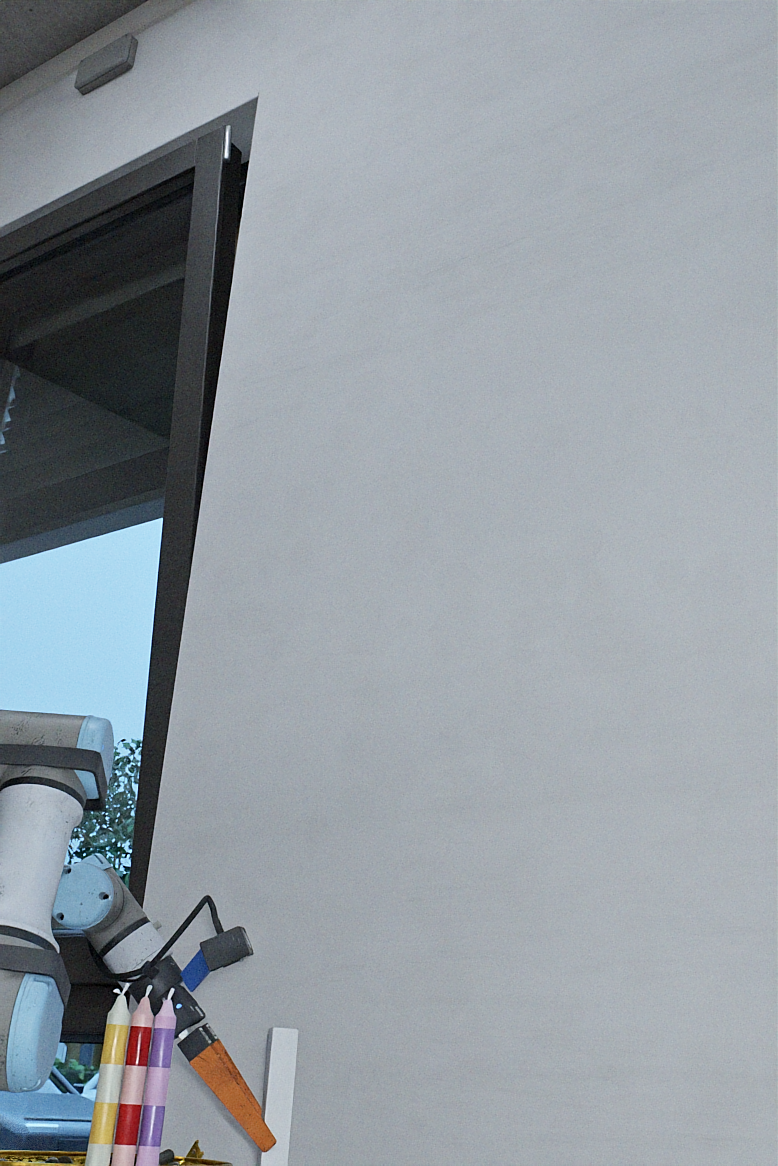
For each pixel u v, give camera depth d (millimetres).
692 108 1763
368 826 1567
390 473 1808
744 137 1684
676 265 1659
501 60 2063
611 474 1577
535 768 1462
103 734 1001
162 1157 1219
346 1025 1465
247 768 1728
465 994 1393
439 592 1660
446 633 1624
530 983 1354
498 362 1775
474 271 1885
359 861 1552
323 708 1693
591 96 1897
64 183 2795
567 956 1342
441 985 1415
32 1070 820
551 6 2046
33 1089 834
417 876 1494
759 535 1420
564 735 1458
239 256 2268
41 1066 837
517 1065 1323
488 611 1599
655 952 1288
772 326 1530
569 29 1995
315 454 1920
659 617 1451
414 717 1597
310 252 2147
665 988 1267
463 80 2100
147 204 2563
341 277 2068
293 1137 1443
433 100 2126
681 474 1516
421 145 2092
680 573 1459
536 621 1549
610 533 1540
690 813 1329
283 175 2296
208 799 1746
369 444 1859
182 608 2049
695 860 1305
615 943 1317
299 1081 1470
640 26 1899
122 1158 913
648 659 1436
